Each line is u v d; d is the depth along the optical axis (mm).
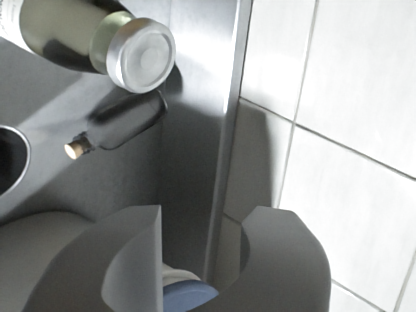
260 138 517
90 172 498
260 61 489
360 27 420
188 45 506
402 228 452
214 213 559
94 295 120
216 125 515
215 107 509
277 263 139
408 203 441
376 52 418
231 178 557
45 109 427
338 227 492
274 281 130
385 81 421
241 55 488
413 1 389
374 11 409
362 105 439
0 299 371
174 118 548
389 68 416
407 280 468
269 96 494
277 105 492
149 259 162
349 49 431
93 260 135
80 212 507
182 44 510
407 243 453
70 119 454
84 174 493
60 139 452
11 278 385
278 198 528
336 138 464
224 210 578
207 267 592
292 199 515
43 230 435
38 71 409
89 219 522
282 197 522
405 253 457
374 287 488
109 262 134
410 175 436
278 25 465
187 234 592
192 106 527
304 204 508
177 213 592
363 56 426
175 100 539
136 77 287
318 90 460
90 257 136
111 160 517
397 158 435
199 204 565
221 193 554
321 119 468
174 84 533
